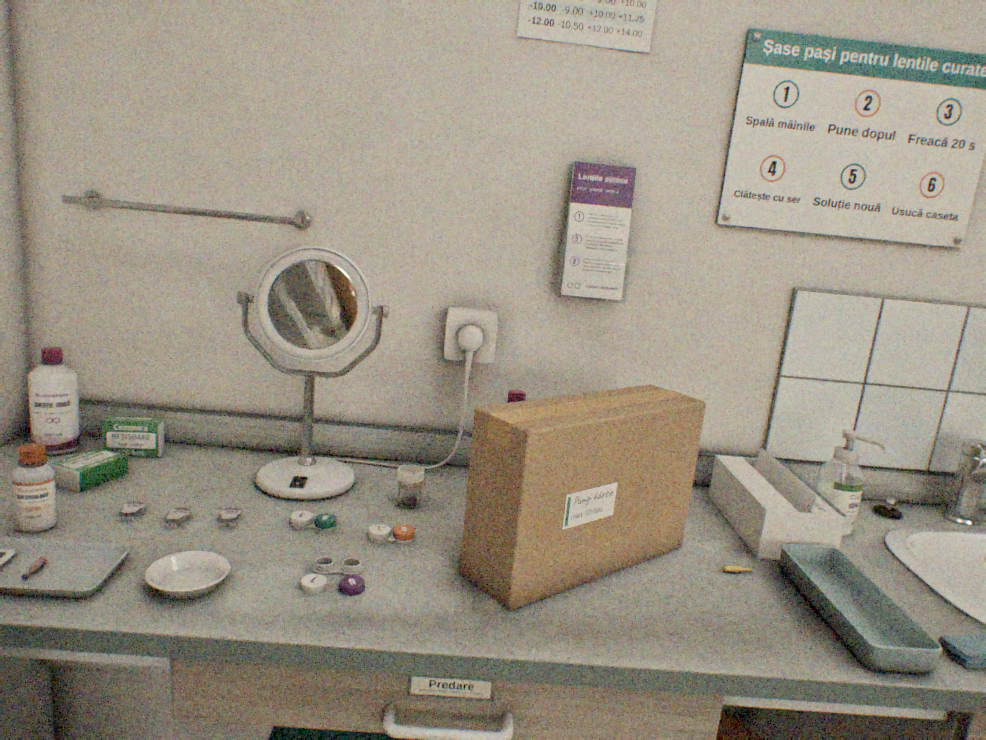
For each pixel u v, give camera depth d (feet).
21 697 4.093
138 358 4.015
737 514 3.656
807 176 3.848
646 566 3.195
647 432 3.011
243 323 3.518
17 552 2.787
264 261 3.907
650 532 3.206
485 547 2.812
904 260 3.993
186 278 3.918
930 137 3.816
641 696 2.590
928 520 4.053
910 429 4.189
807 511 3.394
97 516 3.153
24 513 2.932
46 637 2.391
